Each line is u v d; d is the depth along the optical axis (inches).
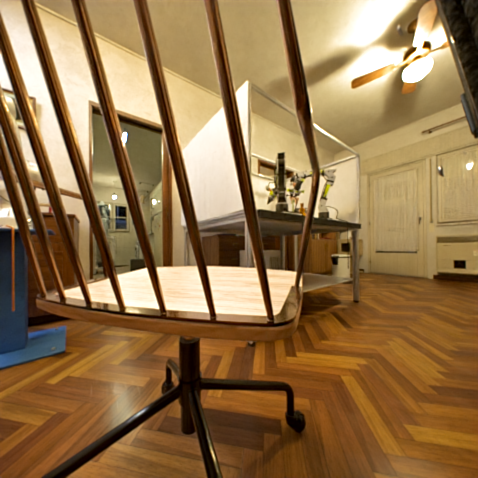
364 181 163.54
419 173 135.60
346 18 74.18
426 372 34.21
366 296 86.05
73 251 10.72
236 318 9.16
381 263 154.18
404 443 21.97
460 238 116.57
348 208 81.05
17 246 42.17
